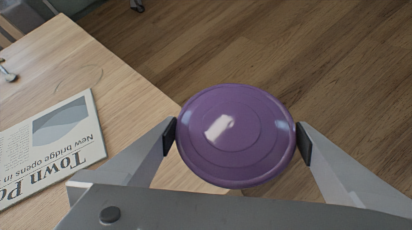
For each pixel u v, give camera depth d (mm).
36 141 514
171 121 179
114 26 2200
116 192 88
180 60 1663
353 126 1069
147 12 2188
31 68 722
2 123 599
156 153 148
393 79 1150
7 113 619
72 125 513
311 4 1634
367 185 103
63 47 744
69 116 533
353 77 1215
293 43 1466
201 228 72
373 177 108
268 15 1689
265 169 155
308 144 145
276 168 154
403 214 87
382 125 1038
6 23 1046
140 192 88
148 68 1707
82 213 78
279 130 162
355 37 1362
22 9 1226
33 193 438
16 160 497
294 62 1376
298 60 1377
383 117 1056
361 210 77
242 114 165
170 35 1875
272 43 1515
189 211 78
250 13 1759
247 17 1741
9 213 434
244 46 1569
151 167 140
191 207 80
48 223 400
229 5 1894
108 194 87
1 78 738
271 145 156
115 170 118
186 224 73
